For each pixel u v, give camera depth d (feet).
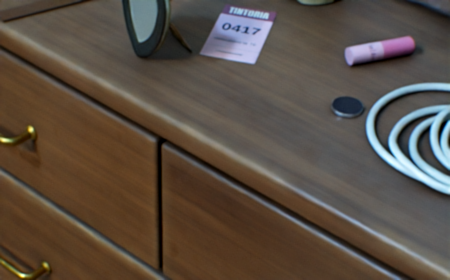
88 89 2.858
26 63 3.094
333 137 2.638
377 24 3.091
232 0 3.173
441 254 2.307
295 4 3.167
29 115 3.201
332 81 2.840
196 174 2.760
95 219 3.232
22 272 3.574
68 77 2.897
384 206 2.431
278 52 2.947
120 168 2.995
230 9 3.124
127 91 2.768
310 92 2.794
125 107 2.780
